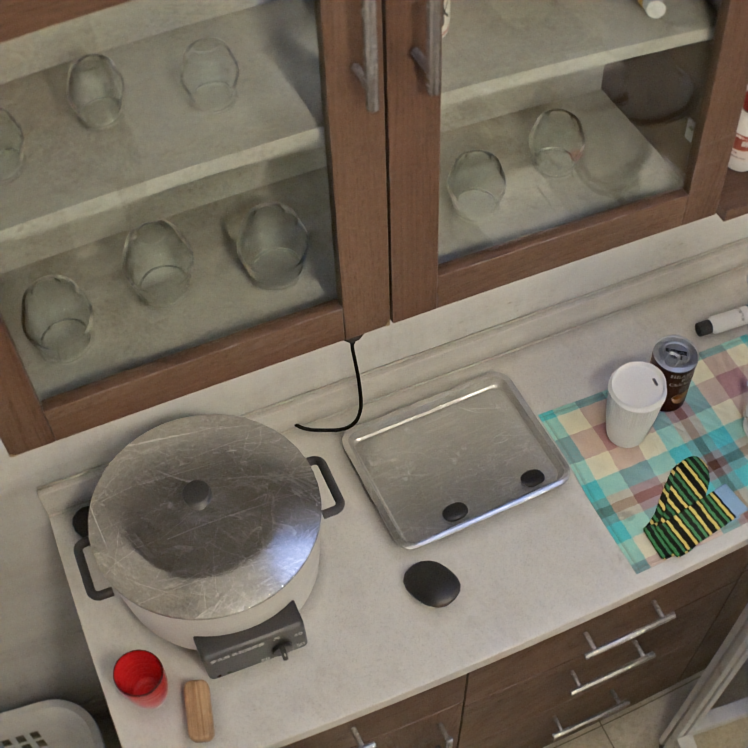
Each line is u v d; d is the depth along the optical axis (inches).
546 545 64.48
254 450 60.16
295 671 60.06
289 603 58.38
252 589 55.44
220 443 60.43
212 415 62.27
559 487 66.87
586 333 74.10
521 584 62.98
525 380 71.84
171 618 55.36
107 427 63.40
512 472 67.44
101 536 57.44
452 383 71.84
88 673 85.95
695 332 73.94
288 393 68.11
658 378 65.38
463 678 63.78
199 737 56.34
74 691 87.51
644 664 79.31
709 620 77.90
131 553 56.44
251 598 55.24
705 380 71.41
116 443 64.88
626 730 90.25
